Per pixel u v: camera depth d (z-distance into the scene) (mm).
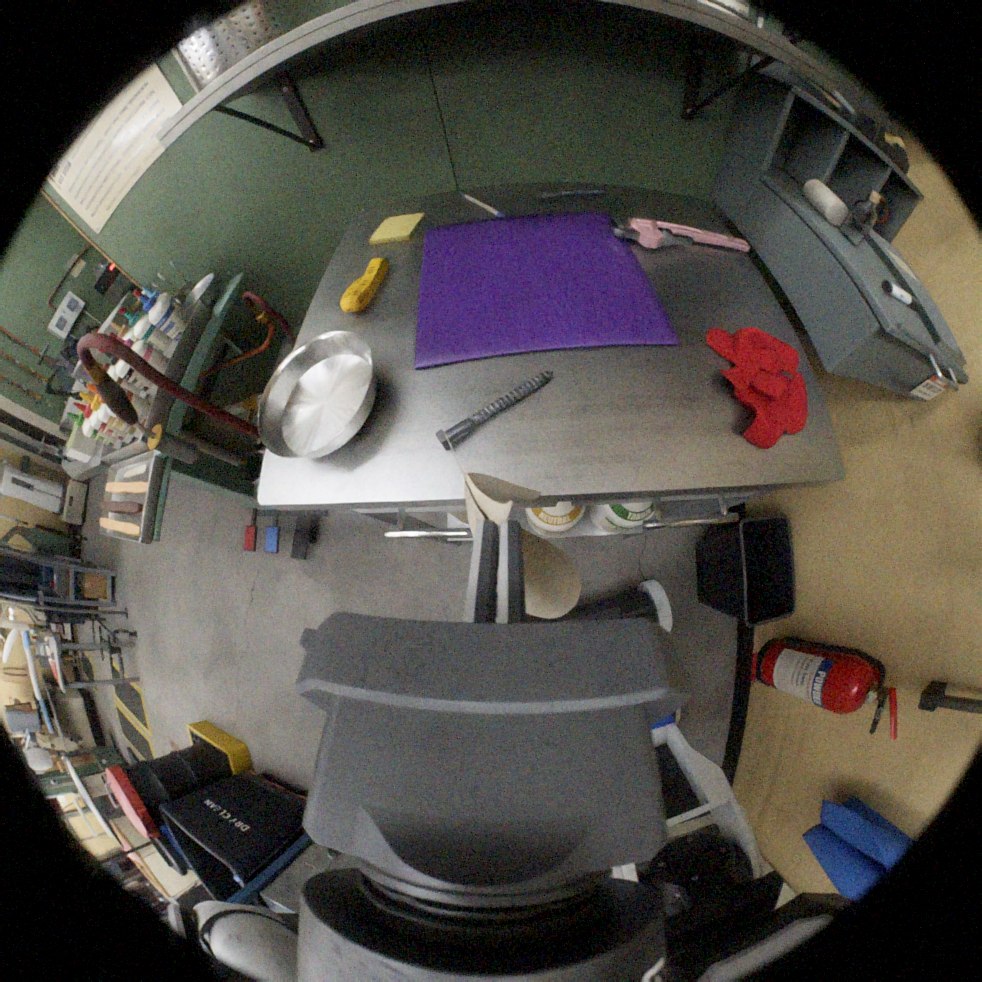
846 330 195
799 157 163
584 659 69
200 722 982
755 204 259
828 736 360
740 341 260
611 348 294
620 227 320
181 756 646
